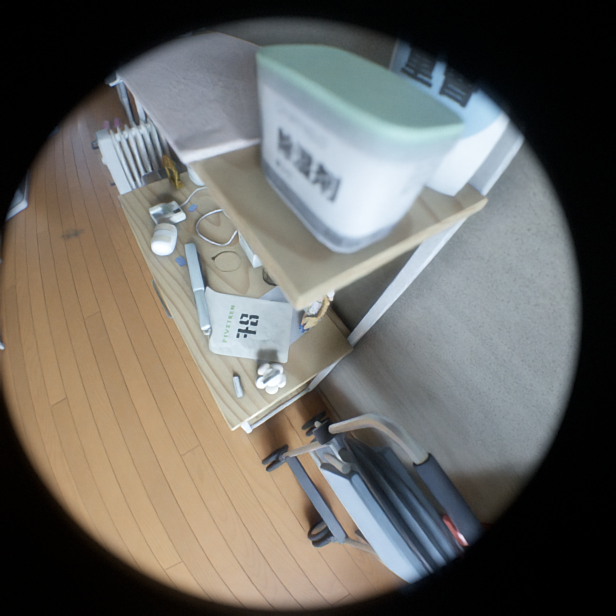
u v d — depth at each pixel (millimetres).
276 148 195
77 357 1288
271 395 631
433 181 254
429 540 307
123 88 1281
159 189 937
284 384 630
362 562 990
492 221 314
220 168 241
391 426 353
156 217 827
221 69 366
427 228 229
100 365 1285
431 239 365
